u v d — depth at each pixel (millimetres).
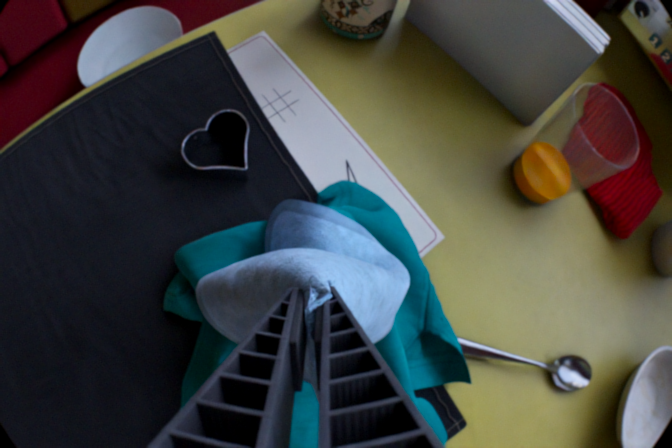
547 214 337
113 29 594
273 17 364
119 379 260
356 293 151
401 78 359
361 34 355
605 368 303
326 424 61
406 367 269
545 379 295
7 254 271
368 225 288
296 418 246
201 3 713
